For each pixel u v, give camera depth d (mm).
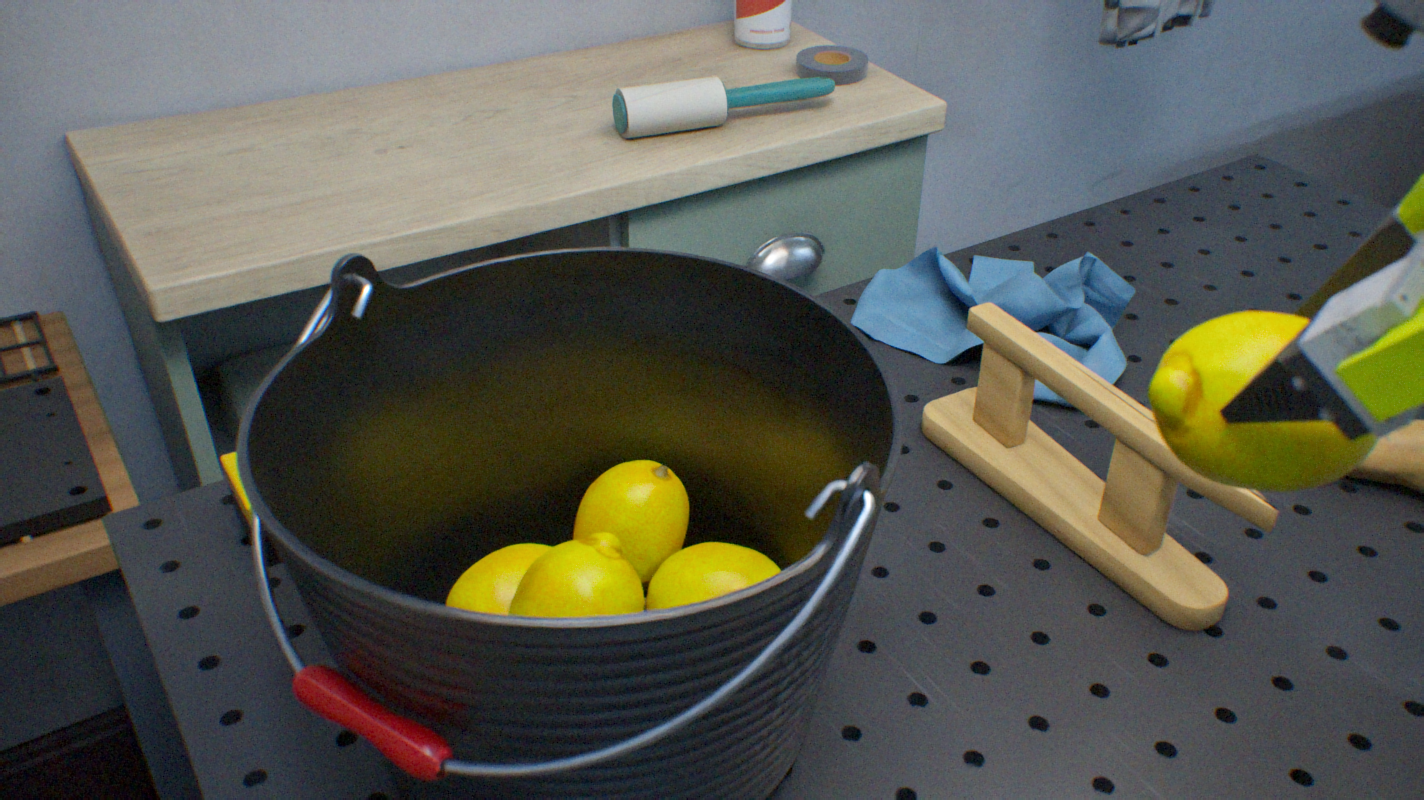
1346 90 2341
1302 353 430
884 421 679
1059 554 906
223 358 1429
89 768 1611
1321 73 2275
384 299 747
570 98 1351
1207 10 1660
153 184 1158
